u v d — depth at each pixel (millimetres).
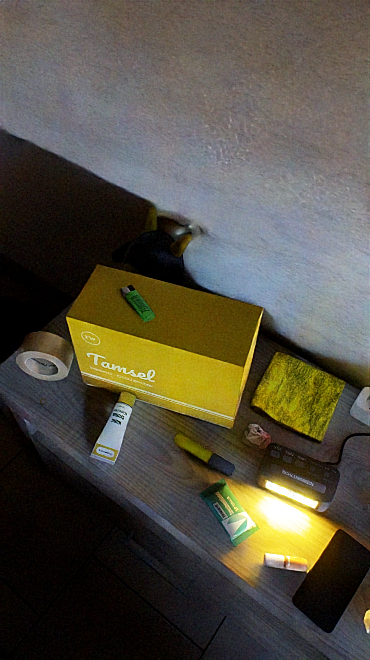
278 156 824
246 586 846
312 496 861
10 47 1052
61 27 930
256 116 800
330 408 1010
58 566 1271
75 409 1016
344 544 861
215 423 997
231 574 855
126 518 1152
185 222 1073
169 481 931
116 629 1191
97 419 1004
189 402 958
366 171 747
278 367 1061
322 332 1034
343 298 938
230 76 782
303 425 989
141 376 942
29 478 1403
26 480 1400
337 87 693
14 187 1427
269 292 1054
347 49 654
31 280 1763
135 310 871
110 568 1269
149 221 1106
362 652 776
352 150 739
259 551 861
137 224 1183
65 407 1019
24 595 1231
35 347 978
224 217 991
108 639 1179
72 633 1185
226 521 871
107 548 1297
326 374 1064
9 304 1587
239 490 923
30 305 1730
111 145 1057
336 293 941
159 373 912
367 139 715
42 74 1045
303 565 832
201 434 987
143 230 1183
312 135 762
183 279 1102
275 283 1025
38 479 1402
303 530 882
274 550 862
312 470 881
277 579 836
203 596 1194
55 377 1039
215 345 837
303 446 975
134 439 979
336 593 816
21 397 1031
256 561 852
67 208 1326
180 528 882
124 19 834
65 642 1174
